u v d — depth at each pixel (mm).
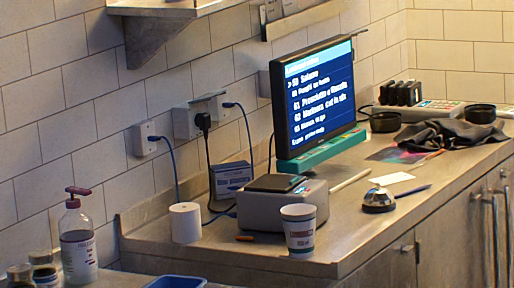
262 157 4062
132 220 3538
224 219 3581
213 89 3843
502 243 4127
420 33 4838
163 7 3324
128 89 3511
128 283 3187
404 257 3549
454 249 3822
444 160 3942
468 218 3891
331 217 3532
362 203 3583
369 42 4628
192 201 3748
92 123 3396
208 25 3799
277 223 3420
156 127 3626
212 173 3735
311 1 4269
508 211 4023
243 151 3970
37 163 3232
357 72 4570
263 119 4083
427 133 4075
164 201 3653
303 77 3693
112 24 3435
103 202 3456
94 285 3191
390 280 3489
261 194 3420
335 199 3672
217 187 3726
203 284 3029
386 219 3485
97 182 3430
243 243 3392
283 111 3637
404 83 4402
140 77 3550
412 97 4365
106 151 3452
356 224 3466
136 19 3443
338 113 3858
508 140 4068
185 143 3746
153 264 3480
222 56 3870
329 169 3892
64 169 3317
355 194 3701
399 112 4361
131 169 3546
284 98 3629
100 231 3454
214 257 3378
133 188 3559
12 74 3136
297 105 3681
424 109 4320
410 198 3633
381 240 3391
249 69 3996
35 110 3212
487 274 4043
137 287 3158
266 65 4075
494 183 4039
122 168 3513
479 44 4738
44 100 3237
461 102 4368
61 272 3290
